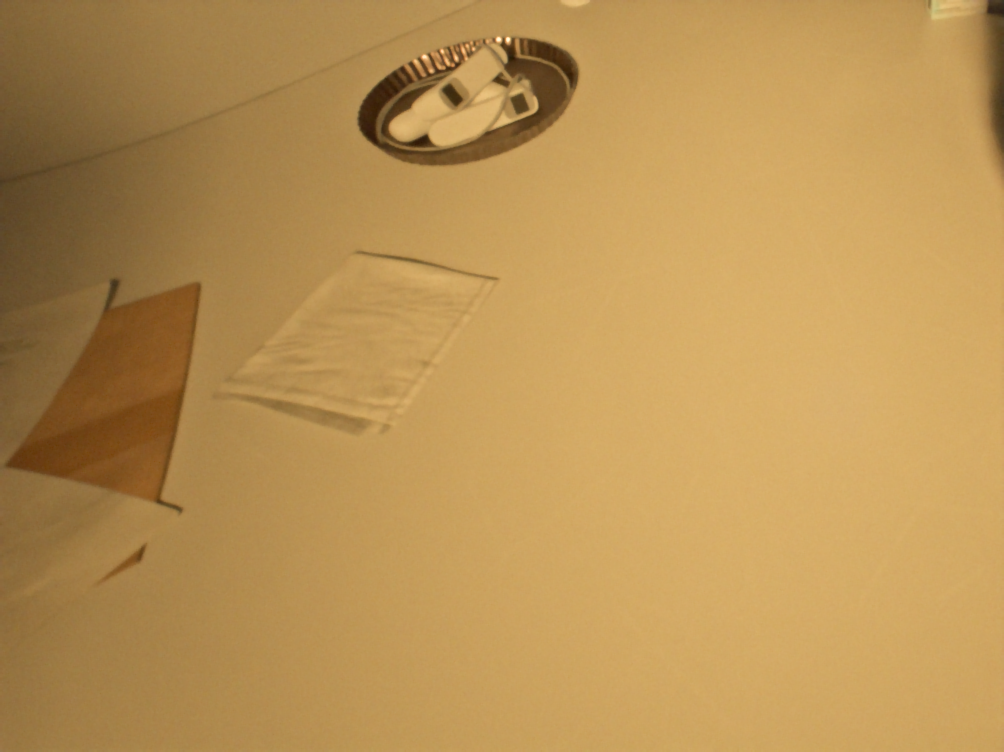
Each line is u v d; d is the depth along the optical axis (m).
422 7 1.168
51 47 0.898
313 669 0.512
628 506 0.571
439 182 0.882
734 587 0.523
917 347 0.664
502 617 0.519
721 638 0.501
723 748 0.459
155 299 0.763
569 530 0.560
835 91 0.981
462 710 0.484
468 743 0.473
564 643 0.505
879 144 0.889
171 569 0.571
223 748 0.495
